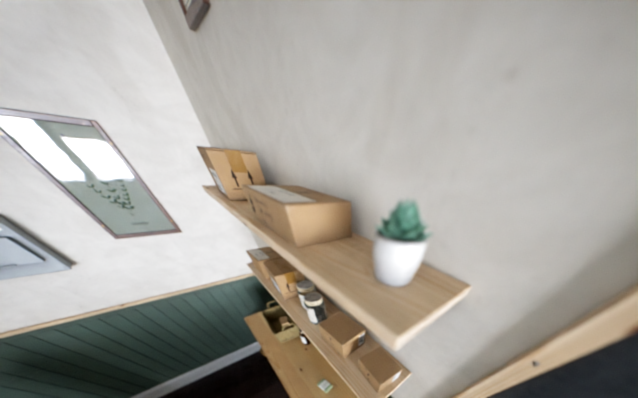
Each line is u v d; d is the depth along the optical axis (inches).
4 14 21.54
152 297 46.49
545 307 8.60
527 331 9.75
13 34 22.35
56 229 32.25
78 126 28.02
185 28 20.64
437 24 6.66
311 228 12.51
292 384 36.40
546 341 9.01
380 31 7.96
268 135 19.06
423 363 19.13
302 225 11.94
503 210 7.94
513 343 10.67
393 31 7.65
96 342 44.95
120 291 42.40
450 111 7.59
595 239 6.46
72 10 23.52
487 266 9.59
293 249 12.42
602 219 6.13
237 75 17.72
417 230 7.56
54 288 36.02
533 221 7.41
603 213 6.06
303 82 12.36
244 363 78.43
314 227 12.61
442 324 14.19
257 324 47.96
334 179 14.96
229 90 20.35
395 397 31.42
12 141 25.58
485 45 6.11
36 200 29.52
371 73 9.05
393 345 7.45
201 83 25.08
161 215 39.17
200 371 69.97
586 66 5.04
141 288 44.49
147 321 49.17
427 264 12.37
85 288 38.64
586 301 7.45
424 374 20.13
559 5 4.90
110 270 39.39
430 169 9.27
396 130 9.53
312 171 16.60
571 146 5.86
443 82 7.31
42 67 24.33
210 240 47.57
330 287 9.40
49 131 26.90
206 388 69.05
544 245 7.53
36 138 26.62
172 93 31.53
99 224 34.51
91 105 27.81
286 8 10.61
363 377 20.97
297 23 10.57
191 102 32.58
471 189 8.41
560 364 9.00
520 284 8.88
